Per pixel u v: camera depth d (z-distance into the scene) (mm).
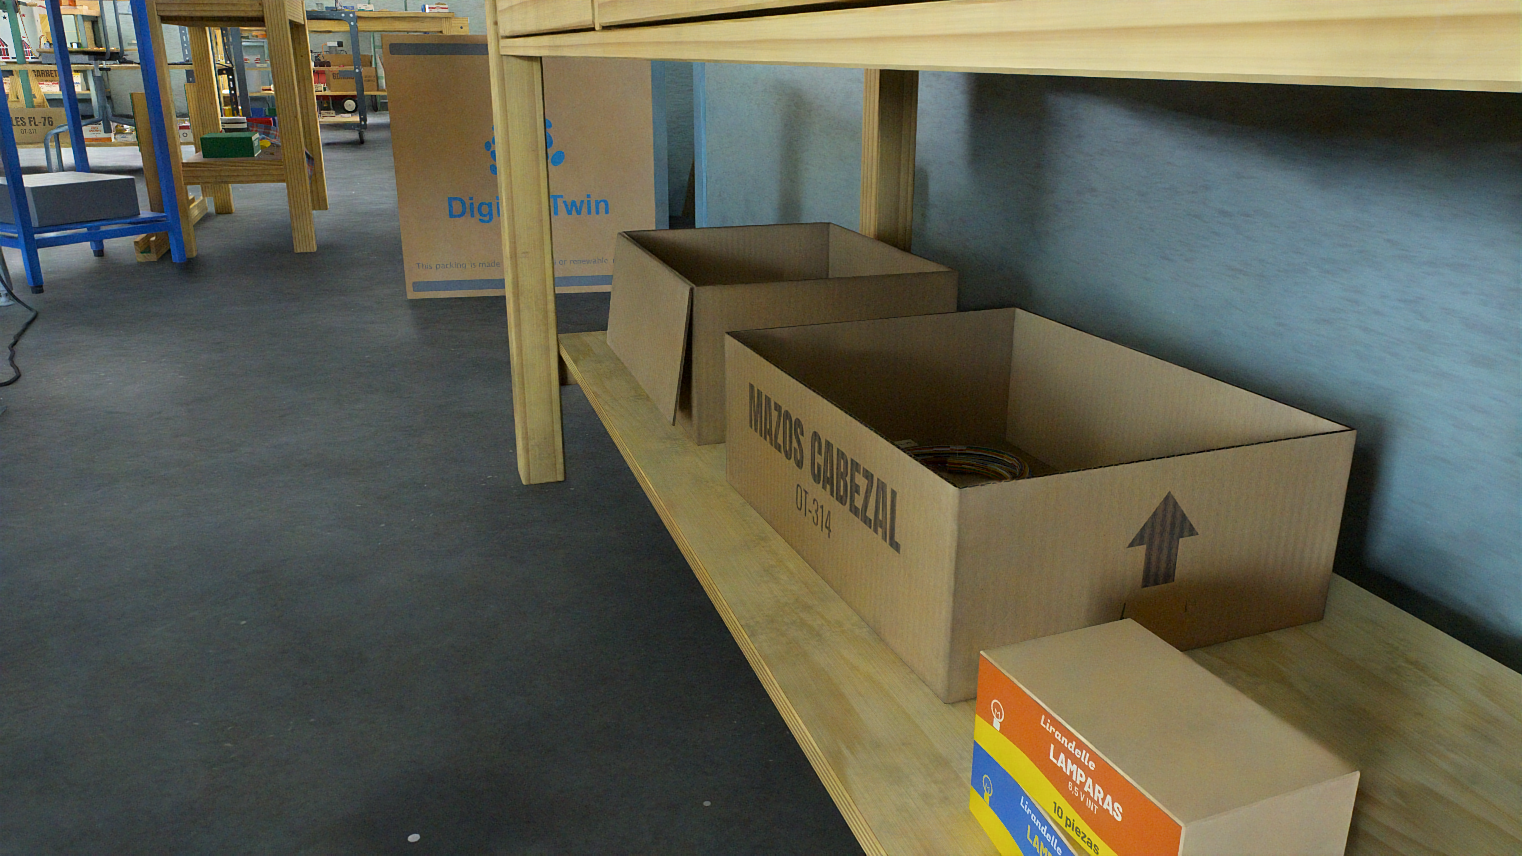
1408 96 868
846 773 613
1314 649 742
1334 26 179
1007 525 652
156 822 879
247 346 2291
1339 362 958
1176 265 1146
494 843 857
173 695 1052
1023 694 510
